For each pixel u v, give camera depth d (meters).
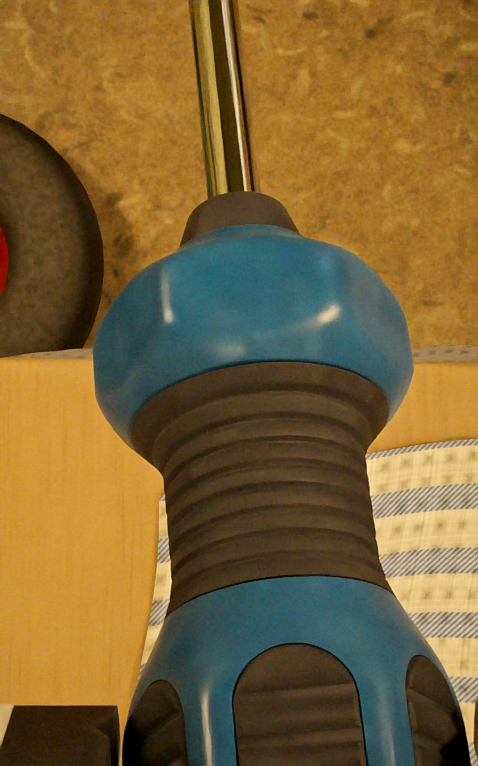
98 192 1.385
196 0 0.201
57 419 0.476
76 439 0.474
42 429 0.476
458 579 0.458
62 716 0.156
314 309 0.166
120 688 0.467
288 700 0.149
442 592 0.458
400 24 1.368
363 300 0.172
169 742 0.152
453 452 0.461
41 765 0.146
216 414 0.167
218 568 0.161
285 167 1.369
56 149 1.392
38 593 0.472
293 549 0.160
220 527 0.163
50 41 1.401
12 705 0.159
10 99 1.400
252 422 0.167
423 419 0.464
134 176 1.383
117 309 0.177
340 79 1.370
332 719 0.147
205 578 0.161
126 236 1.379
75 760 0.147
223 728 0.148
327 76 1.371
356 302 0.170
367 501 0.169
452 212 1.350
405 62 1.365
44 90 1.398
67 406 0.475
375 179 1.360
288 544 0.160
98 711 0.158
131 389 0.172
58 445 0.475
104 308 1.377
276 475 0.163
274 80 1.376
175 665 0.154
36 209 1.308
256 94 1.377
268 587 0.156
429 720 0.153
